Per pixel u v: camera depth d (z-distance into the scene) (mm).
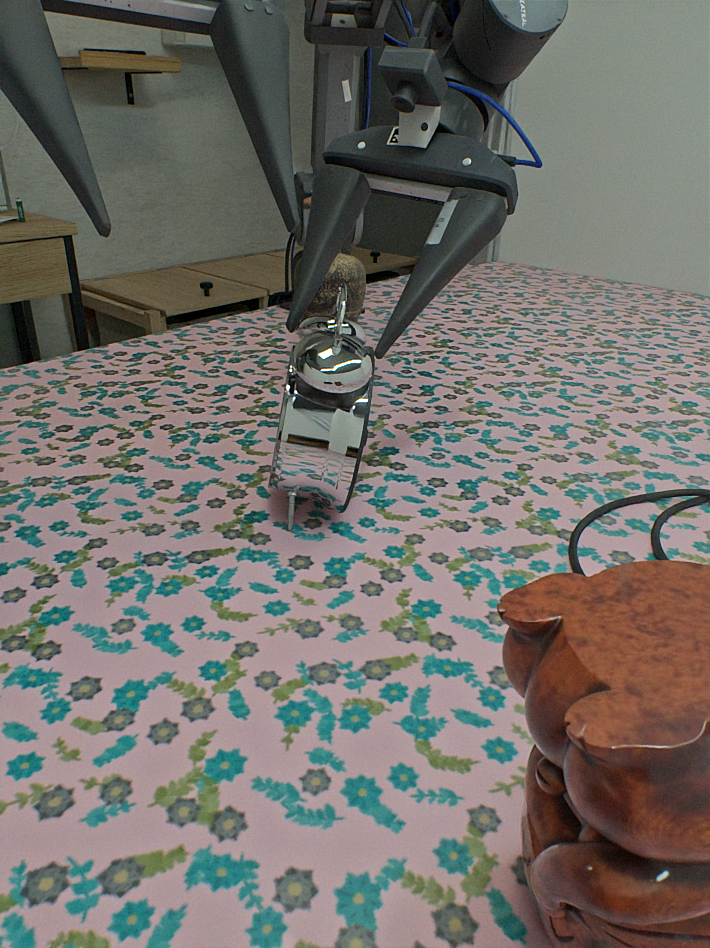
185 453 588
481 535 486
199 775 307
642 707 167
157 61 1517
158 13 364
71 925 250
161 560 450
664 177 1130
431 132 482
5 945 244
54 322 1717
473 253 476
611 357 848
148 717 335
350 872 270
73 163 303
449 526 496
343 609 411
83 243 1705
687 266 1152
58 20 1503
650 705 167
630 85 1118
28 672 360
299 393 441
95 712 337
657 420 676
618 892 175
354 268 709
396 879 268
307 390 442
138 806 293
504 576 444
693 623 190
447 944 248
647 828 161
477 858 276
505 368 802
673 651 182
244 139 1945
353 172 511
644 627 191
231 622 398
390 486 546
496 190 472
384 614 408
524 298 1103
